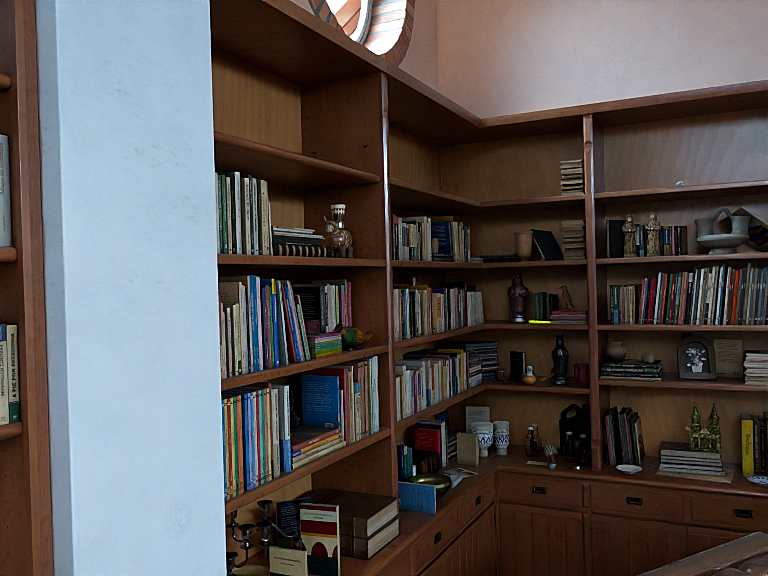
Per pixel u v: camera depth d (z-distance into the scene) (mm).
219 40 2275
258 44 2323
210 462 1651
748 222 3207
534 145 3947
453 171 4174
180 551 1555
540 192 3937
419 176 3917
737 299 3183
